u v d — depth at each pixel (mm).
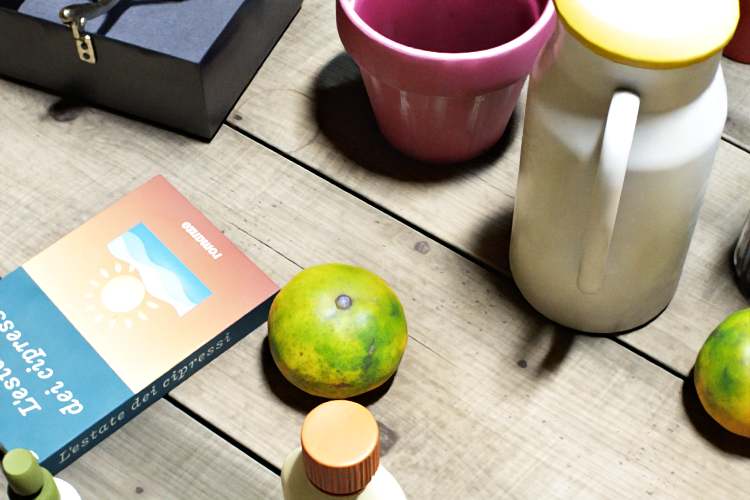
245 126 889
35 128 890
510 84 783
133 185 858
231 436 746
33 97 909
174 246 799
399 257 821
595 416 751
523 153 722
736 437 740
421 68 760
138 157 873
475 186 855
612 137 612
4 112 900
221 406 756
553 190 700
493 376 768
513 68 772
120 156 873
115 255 795
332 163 868
